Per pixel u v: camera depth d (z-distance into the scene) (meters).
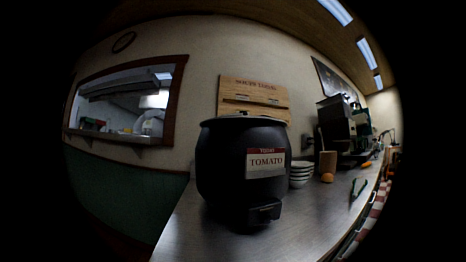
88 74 0.452
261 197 0.212
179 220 0.211
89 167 0.406
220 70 0.764
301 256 0.079
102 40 0.501
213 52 0.777
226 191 0.220
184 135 0.659
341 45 0.833
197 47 0.758
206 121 0.294
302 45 1.096
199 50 0.757
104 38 0.502
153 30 0.698
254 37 0.901
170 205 0.570
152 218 0.515
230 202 0.214
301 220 0.192
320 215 0.182
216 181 0.232
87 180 0.365
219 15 0.881
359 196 0.159
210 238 0.163
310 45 1.162
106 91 0.611
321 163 0.523
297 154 0.802
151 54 0.670
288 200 0.322
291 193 0.376
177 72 0.685
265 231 0.182
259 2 0.676
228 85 0.737
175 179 0.608
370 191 0.134
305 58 1.038
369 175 0.239
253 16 0.907
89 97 0.556
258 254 0.114
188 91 0.698
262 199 0.211
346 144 0.542
